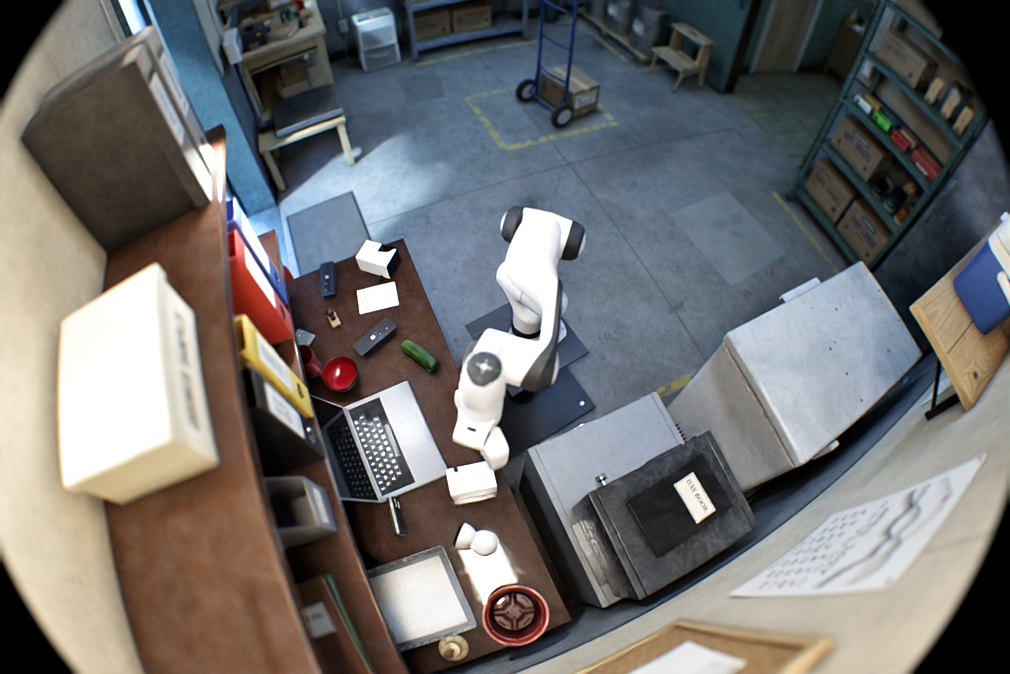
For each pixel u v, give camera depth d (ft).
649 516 3.512
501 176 9.836
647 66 12.324
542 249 3.457
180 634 1.351
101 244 2.204
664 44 12.040
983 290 2.068
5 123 1.238
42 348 1.482
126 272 2.234
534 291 3.432
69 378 1.478
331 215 9.387
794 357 4.690
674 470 3.750
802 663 0.962
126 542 1.520
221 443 1.772
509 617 3.850
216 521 1.610
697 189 9.726
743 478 5.307
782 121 11.341
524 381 3.145
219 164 2.628
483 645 3.734
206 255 2.259
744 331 4.859
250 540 1.583
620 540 3.494
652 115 11.032
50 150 1.545
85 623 1.074
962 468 1.370
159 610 1.390
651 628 2.567
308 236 9.134
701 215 9.347
